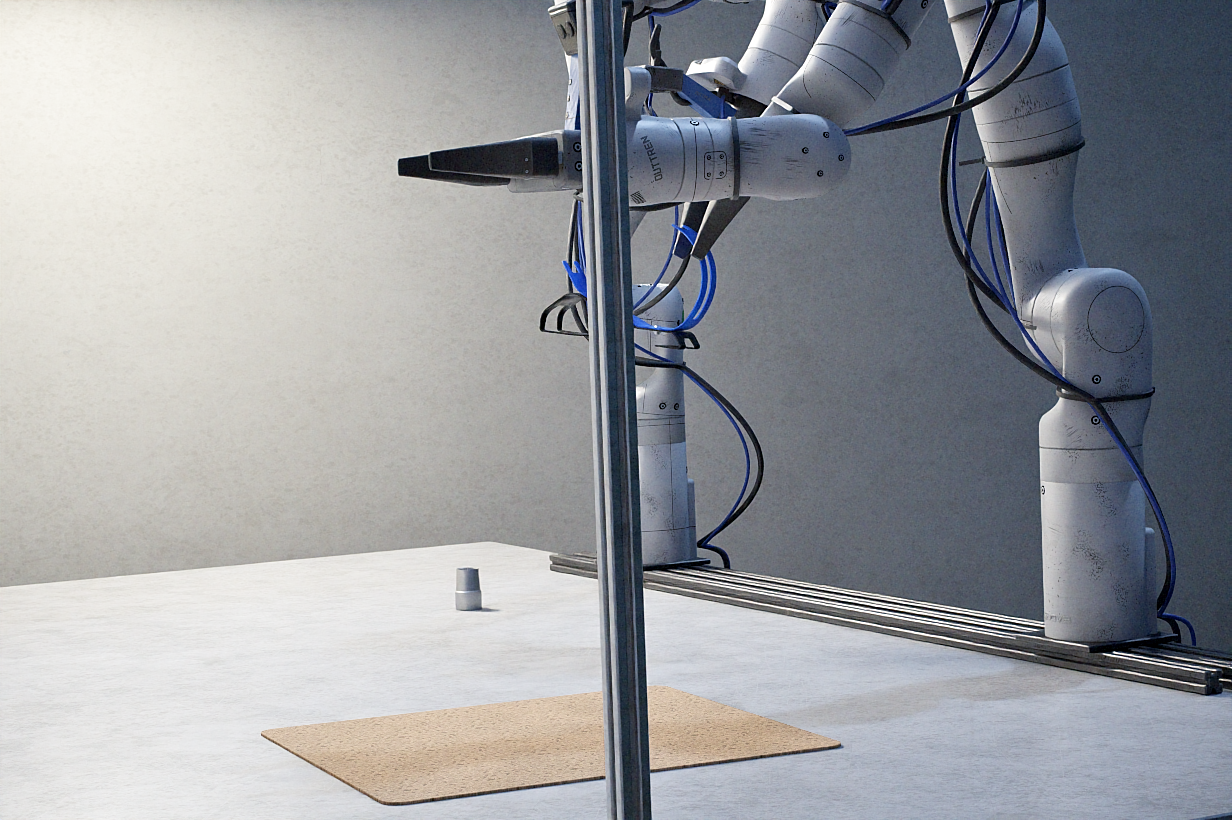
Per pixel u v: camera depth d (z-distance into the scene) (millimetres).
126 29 3385
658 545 2837
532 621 2576
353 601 2799
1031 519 4155
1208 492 4341
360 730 1959
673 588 2754
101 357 3382
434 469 3626
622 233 1366
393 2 3573
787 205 3905
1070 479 2124
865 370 3986
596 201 1361
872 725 1910
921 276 4033
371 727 1971
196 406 3449
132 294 3400
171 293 3427
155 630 2616
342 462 3556
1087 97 4185
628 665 1381
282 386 3510
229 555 3478
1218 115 4325
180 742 1949
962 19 2112
